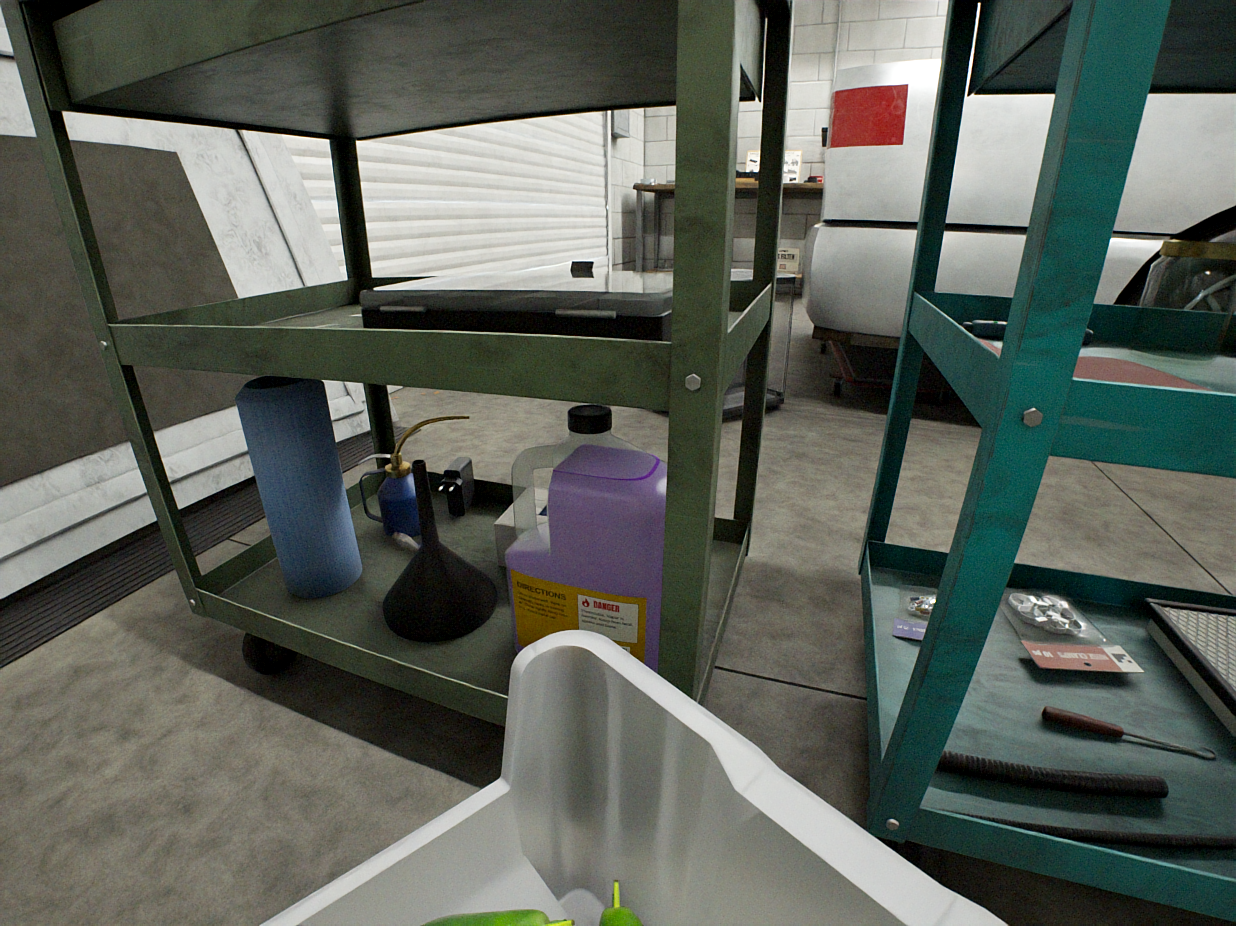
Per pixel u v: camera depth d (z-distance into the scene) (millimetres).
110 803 591
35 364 977
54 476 993
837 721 704
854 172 1489
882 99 1418
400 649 662
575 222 3548
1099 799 447
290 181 1508
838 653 820
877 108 1428
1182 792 445
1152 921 457
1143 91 218
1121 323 577
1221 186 1141
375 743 686
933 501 1257
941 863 458
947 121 571
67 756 646
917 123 1382
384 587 779
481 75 521
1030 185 1301
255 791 616
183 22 402
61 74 475
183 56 415
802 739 681
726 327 352
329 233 1774
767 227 684
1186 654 558
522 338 385
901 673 604
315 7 360
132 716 711
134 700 737
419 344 418
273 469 674
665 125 4659
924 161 1392
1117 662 577
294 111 614
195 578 724
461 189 2418
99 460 1068
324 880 526
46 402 989
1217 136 1124
